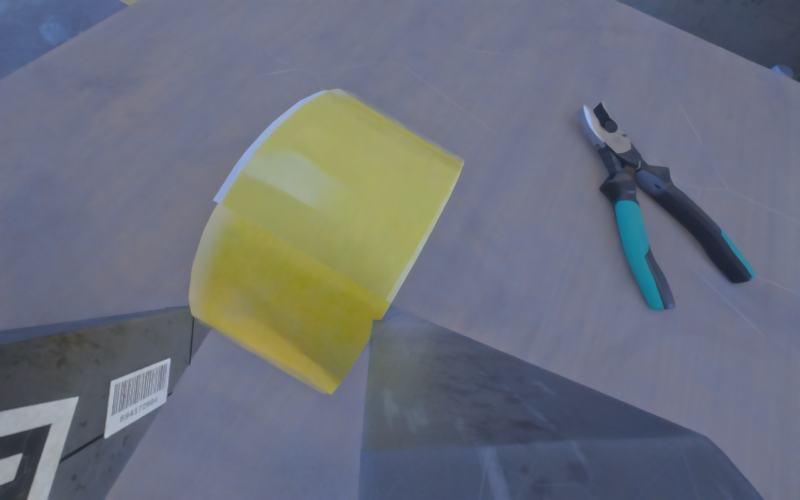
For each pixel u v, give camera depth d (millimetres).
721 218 275
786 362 228
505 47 334
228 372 186
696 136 313
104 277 200
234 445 173
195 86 268
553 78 323
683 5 1321
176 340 88
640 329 226
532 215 254
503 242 241
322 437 179
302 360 81
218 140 249
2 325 183
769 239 271
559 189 268
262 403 182
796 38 1233
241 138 252
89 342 62
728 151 309
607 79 332
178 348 89
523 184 265
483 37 337
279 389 186
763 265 260
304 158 74
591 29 365
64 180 222
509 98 304
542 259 239
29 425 51
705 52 372
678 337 227
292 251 71
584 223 257
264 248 71
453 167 90
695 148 306
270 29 305
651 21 385
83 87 255
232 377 186
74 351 59
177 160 238
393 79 297
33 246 202
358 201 73
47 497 54
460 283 224
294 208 71
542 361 209
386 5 340
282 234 71
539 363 209
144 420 77
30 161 225
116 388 68
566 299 229
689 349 224
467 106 294
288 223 71
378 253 72
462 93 300
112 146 237
